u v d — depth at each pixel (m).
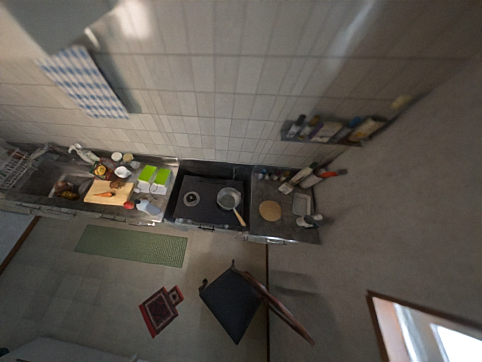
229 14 0.328
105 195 0.861
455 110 0.361
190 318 1.332
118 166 1.028
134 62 0.449
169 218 0.944
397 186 0.460
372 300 0.473
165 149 0.870
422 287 0.376
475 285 0.301
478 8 0.276
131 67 0.464
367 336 0.487
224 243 1.609
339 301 0.609
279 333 1.059
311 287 0.789
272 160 0.819
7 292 1.488
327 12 0.306
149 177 0.926
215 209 0.900
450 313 0.328
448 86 0.378
